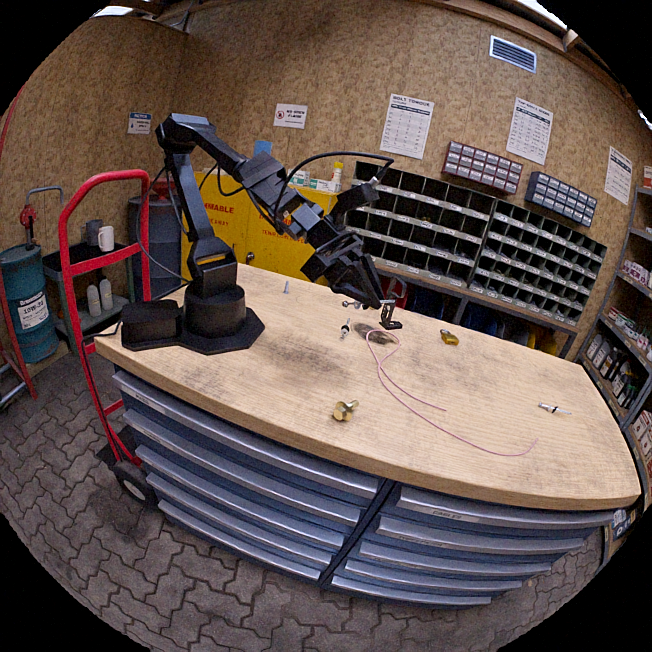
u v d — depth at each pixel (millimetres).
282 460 465
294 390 509
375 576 589
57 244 1622
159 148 2266
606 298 1751
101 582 589
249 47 1814
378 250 2221
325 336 684
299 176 1877
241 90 1989
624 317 1553
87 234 1762
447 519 465
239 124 2113
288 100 1946
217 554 898
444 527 479
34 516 658
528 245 1631
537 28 1065
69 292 675
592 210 1486
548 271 1694
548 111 1438
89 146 1578
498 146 1685
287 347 619
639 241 1505
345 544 595
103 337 515
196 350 543
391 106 1779
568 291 1747
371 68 1701
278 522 579
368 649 608
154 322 516
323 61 1757
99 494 947
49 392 1300
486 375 652
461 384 605
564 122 1430
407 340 736
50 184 1389
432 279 1893
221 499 600
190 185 553
